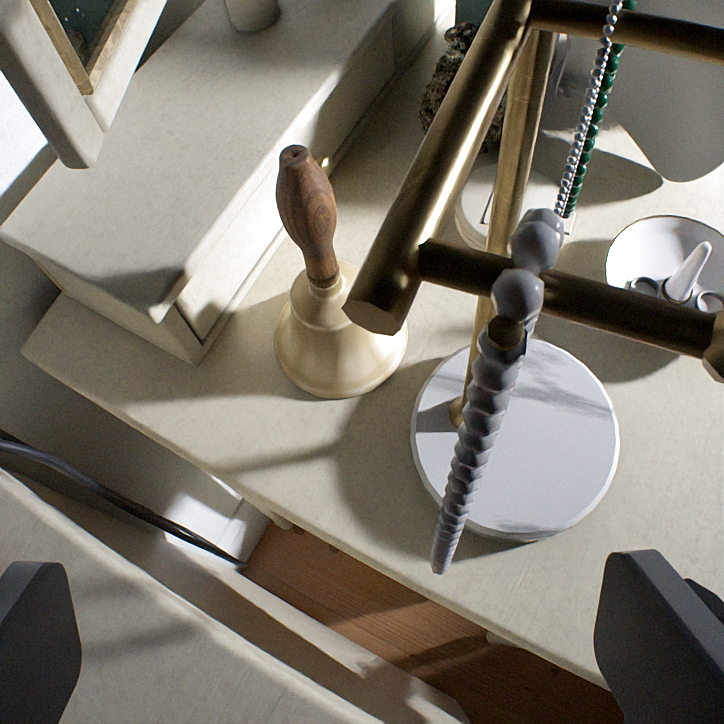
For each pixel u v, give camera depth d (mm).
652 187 429
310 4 405
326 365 367
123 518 677
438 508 346
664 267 395
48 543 274
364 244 423
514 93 145
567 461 338
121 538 484
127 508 440
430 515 349
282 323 391
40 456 323
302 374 378
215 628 260
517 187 174
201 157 354
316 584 1060
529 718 949
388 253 78
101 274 326
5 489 286
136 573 274
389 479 358
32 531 277
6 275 401
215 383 390
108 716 242
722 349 66
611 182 432
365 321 80
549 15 97
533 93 143
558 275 74
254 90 374
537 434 346
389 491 356
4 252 392
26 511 281
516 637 320
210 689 246
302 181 257
